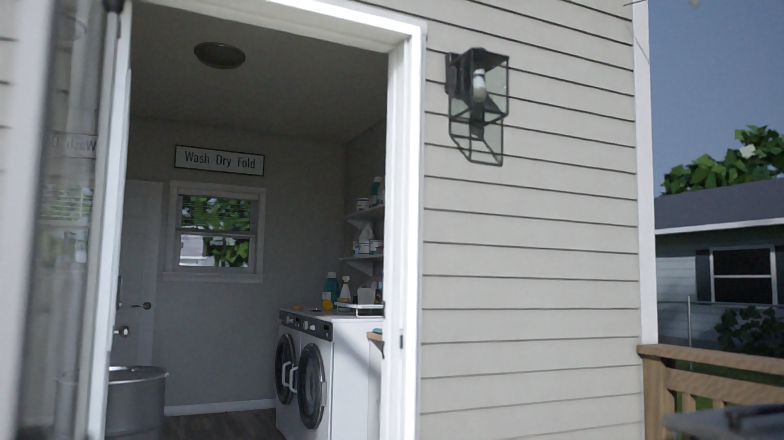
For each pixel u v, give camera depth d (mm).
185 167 4844
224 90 4085
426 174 1840
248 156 5105
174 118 4827
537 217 2029
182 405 4686
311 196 5347
